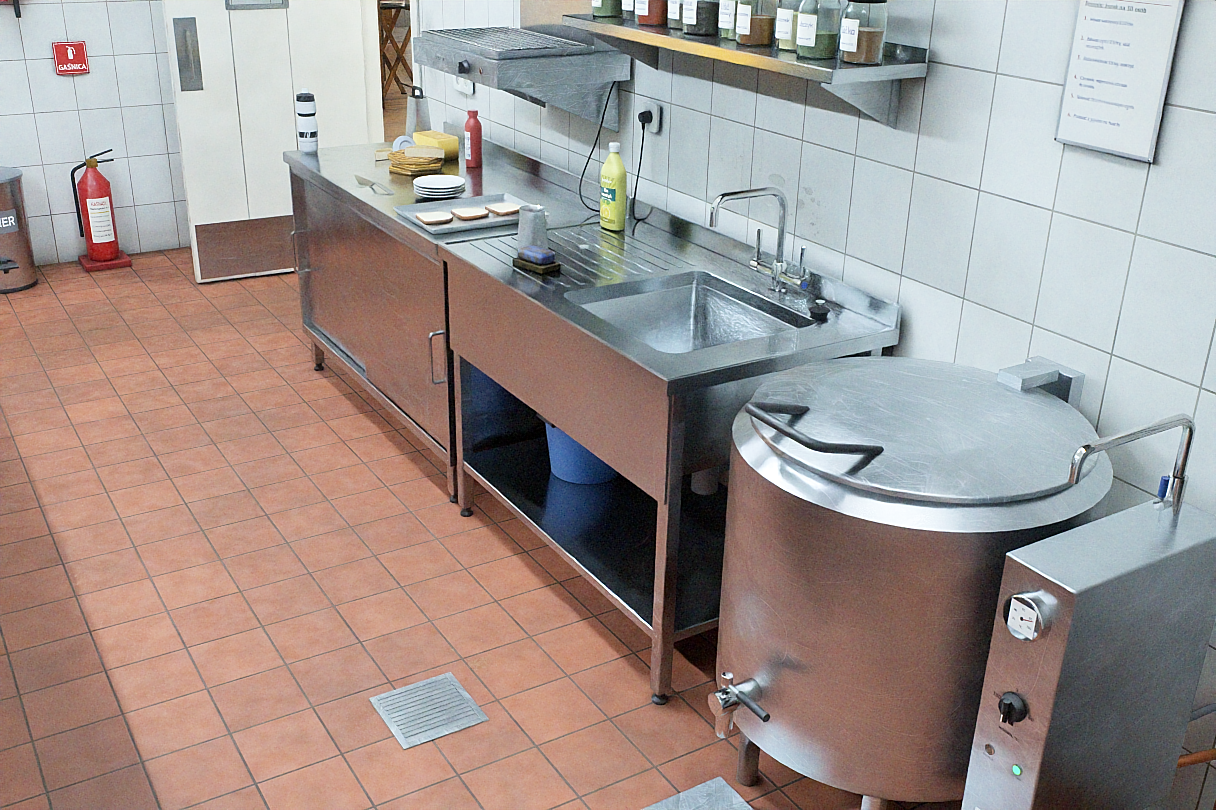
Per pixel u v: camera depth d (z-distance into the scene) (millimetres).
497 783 2734
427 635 3256
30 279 5815
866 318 3007
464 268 3397
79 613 3315
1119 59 2308
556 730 2907
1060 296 2552
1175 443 2388
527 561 3616
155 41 6058
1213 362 2285
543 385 3165
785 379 2474
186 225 6459
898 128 2851
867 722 2212
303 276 4818
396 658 3158
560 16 3834
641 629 3303
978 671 2150
